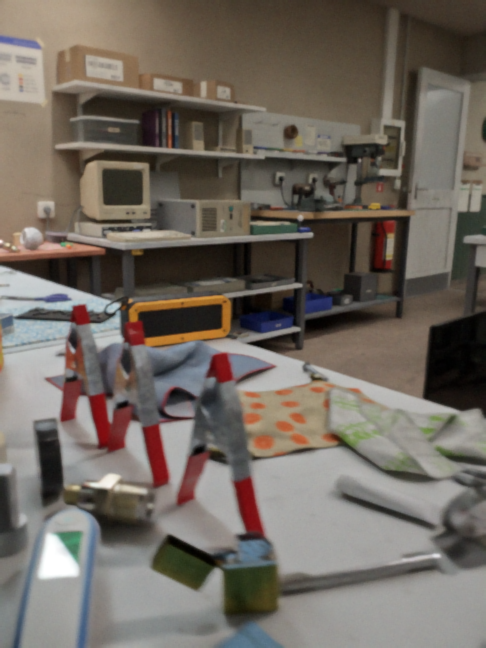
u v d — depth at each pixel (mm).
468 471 556
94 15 3038
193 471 483
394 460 556
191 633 356
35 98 2914
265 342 3774
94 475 548
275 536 457
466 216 6119
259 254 4176
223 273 3979
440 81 5079
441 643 351
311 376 812
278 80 3985
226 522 475
